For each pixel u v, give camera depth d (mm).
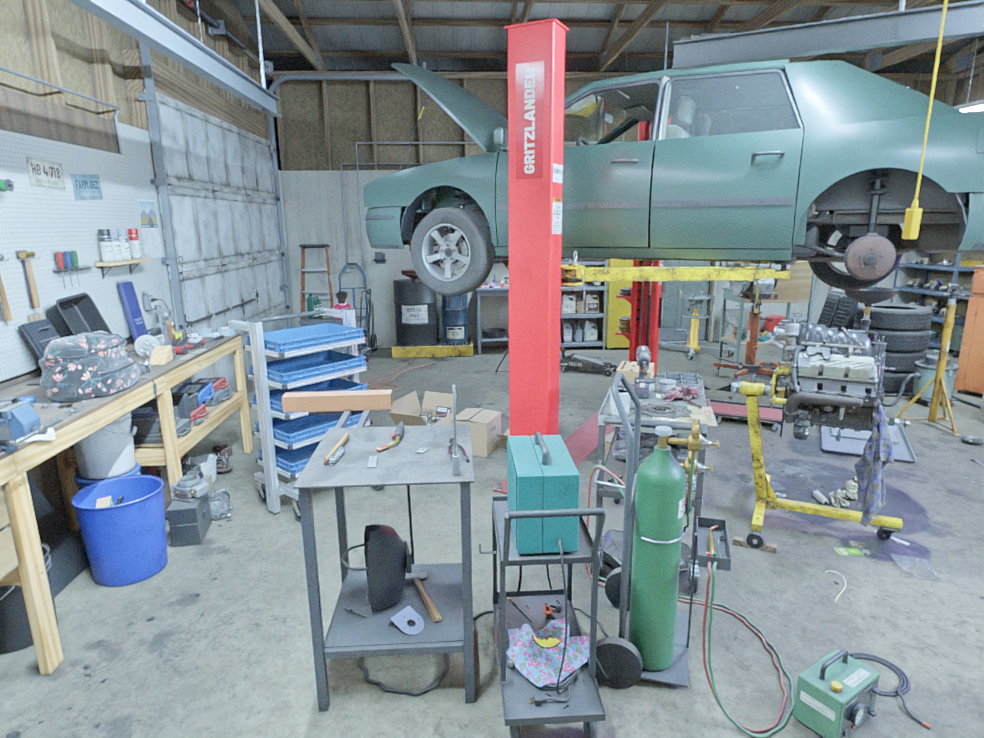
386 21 7353
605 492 3016
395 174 4797
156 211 4760
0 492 2250
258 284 7080
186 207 5236
